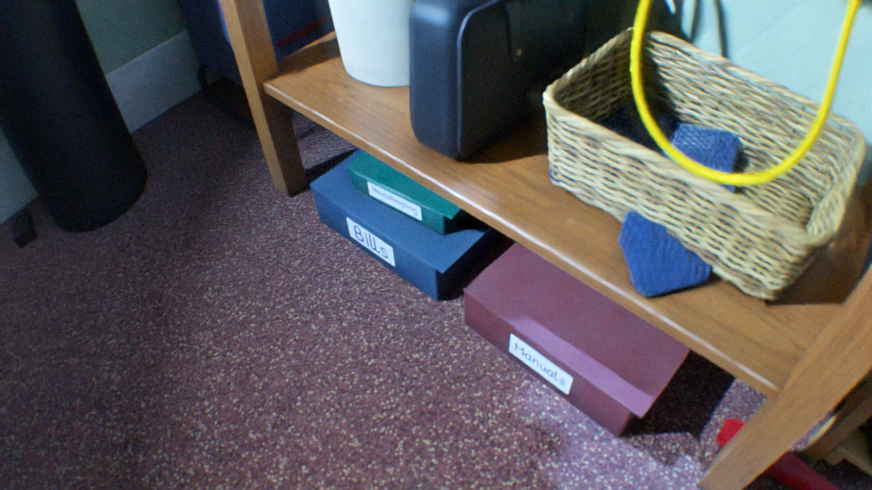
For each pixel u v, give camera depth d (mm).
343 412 678
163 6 1009
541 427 655
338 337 750
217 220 904
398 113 705
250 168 985
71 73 736
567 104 576
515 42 566
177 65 1096
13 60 651
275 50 874
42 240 895
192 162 1007
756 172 602
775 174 278
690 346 486
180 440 654
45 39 673
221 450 646
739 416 642
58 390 697
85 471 620
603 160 524
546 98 532
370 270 823
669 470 606
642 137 632
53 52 693
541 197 598
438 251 742
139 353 739
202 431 663
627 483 601
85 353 739
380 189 782
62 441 646
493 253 834
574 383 637
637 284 508
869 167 612
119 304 797
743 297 501
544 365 663
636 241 524
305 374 715
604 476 609
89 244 882
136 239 885
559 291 692
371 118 701
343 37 719
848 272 510
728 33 661
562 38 635
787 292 500
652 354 627
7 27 618
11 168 904
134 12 967
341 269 826
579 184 572
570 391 655
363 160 806
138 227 903
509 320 668
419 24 533
